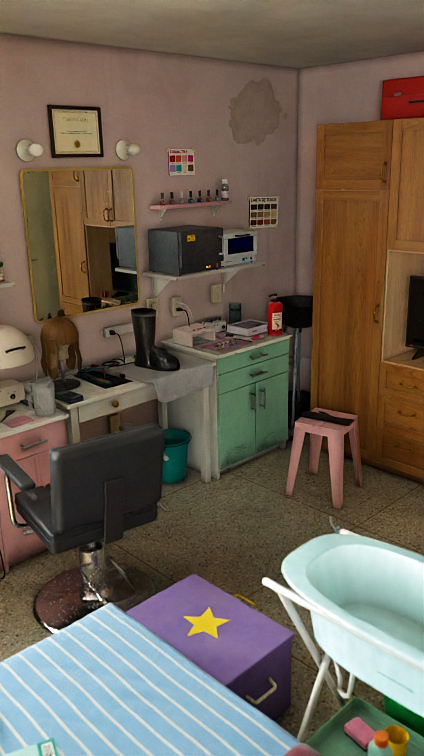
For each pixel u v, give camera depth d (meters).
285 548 3.359
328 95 4.451
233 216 4.420
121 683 1.827
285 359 4.298
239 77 4.209
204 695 1.779
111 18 2.871
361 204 3.799
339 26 3.154
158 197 3.957
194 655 2.184
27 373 3.586
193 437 4.188
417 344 3.992
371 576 1.975
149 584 3.066
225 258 4.082
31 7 2.641
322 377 4.288
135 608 2.422
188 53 3.824
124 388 3.430
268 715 2.274
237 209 4.433
